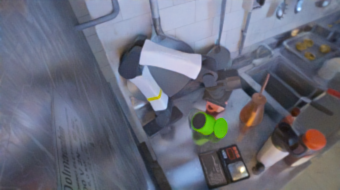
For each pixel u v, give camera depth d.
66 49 0.274
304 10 1.094
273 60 1.065
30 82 0.115
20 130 0.085
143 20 0.638
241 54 1.011
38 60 0.144
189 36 0.798
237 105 0.883
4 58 0.096
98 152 0.213
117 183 0.229
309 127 0.759
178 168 0.706
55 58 0.196
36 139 0.095
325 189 1.335
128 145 0.617
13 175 0.069
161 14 0.655
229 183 0.654
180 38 0.782
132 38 0.669
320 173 1.415
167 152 0.752
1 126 0.074
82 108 0.230
